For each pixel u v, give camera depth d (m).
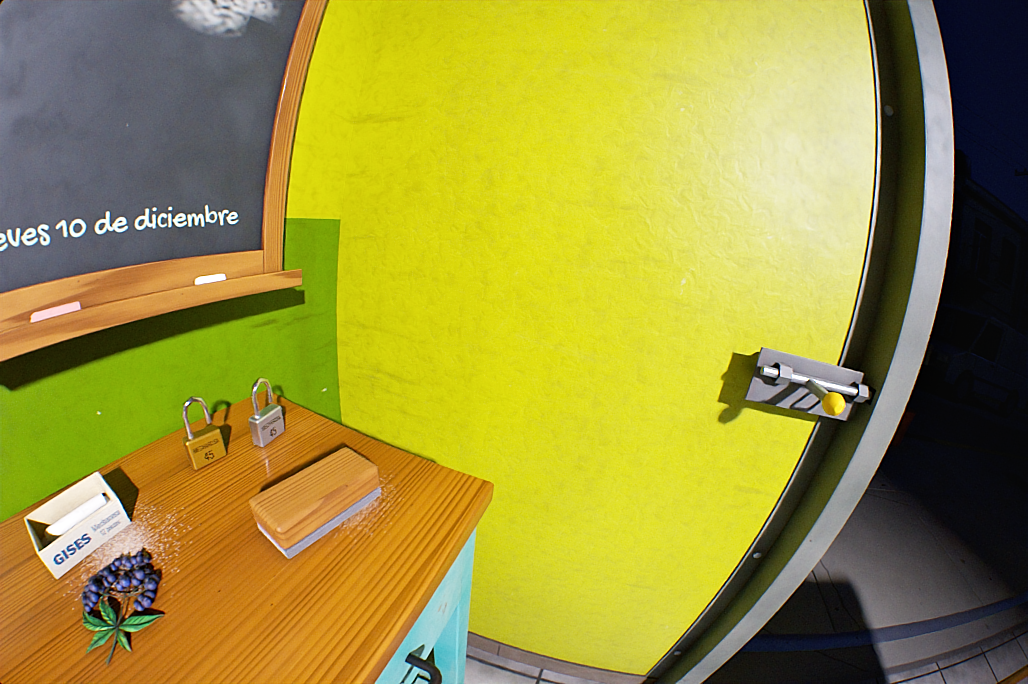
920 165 0.227
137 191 0.192
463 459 0.578
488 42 0.396
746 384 0.421
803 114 0.309
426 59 0.425
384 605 0.198
